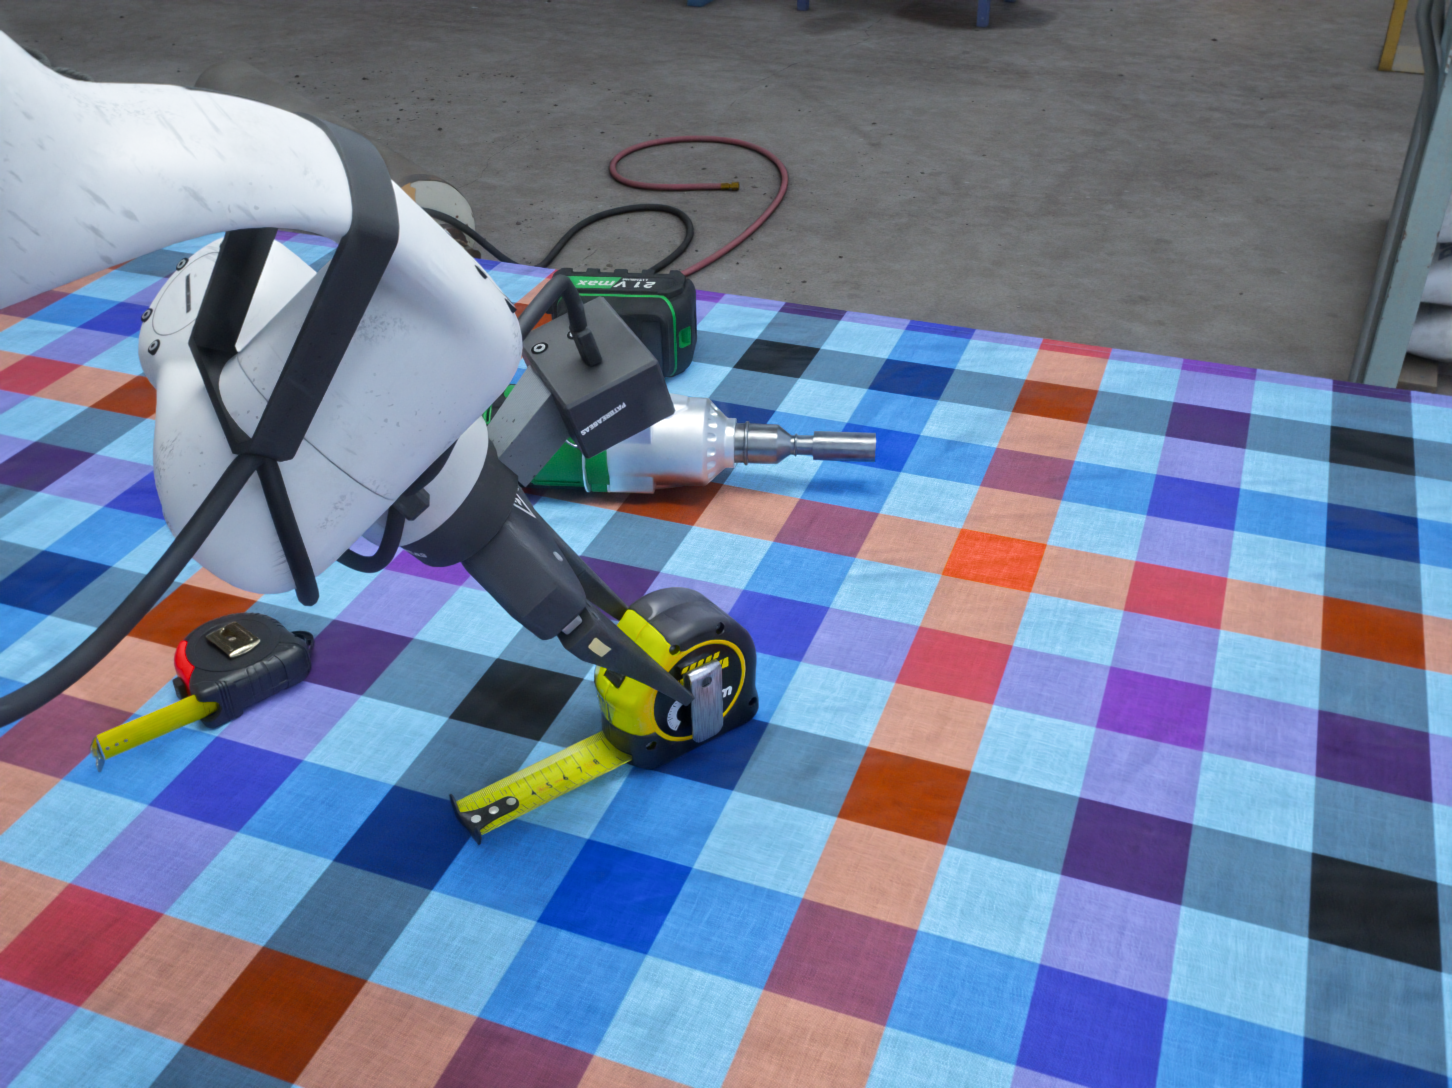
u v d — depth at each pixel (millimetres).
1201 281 3139
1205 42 4790
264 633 835
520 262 3292
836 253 3306
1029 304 3052
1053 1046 622
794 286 3152
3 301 373
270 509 464
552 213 3552
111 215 376
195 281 534
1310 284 3116
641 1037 629
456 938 677
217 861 721
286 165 409
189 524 428
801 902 693
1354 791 750
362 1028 635
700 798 754
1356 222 3414
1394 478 1012
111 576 936
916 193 3628
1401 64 4515
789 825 736
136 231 380
